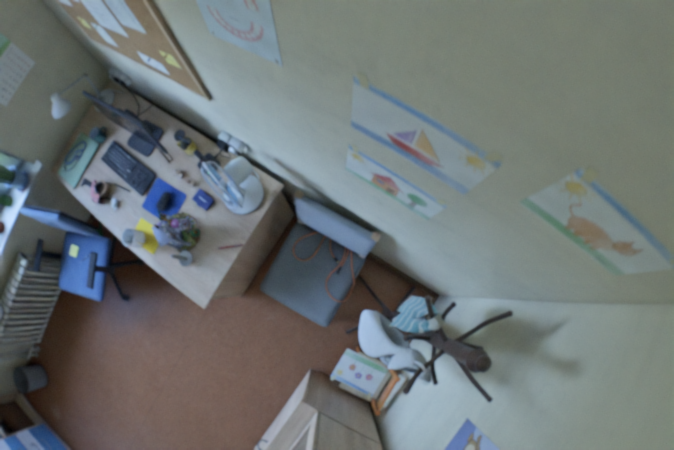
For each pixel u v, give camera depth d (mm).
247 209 1711
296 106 841
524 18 270
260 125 1165
